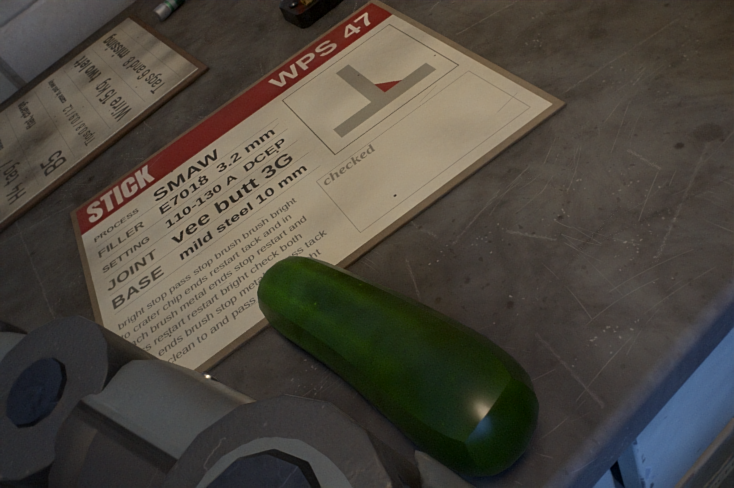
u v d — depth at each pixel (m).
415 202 0.329
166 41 0.595
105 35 0.668
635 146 0.298
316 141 0.398
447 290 0.289
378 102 0.398
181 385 0.063
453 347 0.207
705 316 0.235
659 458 0.355
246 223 0.375
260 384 0.298
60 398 0.064
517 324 0.263
